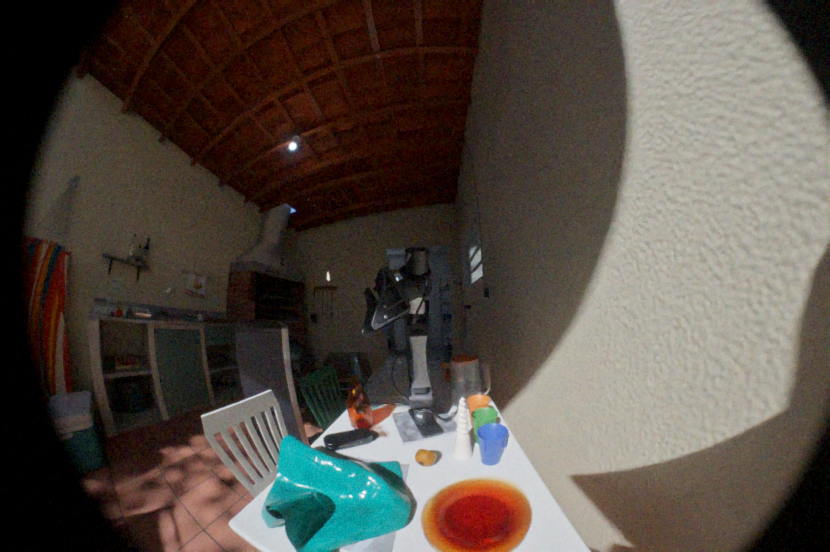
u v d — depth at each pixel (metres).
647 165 0.160
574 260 0.425
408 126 1.644
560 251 0.490
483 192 1.334
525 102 0.505
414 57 0.869
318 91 0.945
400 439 0.418
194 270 0.920
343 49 0.644
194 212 0.857
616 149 0.219
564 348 0.450
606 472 0.134
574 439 0.291
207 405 0.506
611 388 0.240
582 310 0.389
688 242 0.110
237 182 1.389
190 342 0.571
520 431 0.627
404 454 0.345
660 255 0.168
